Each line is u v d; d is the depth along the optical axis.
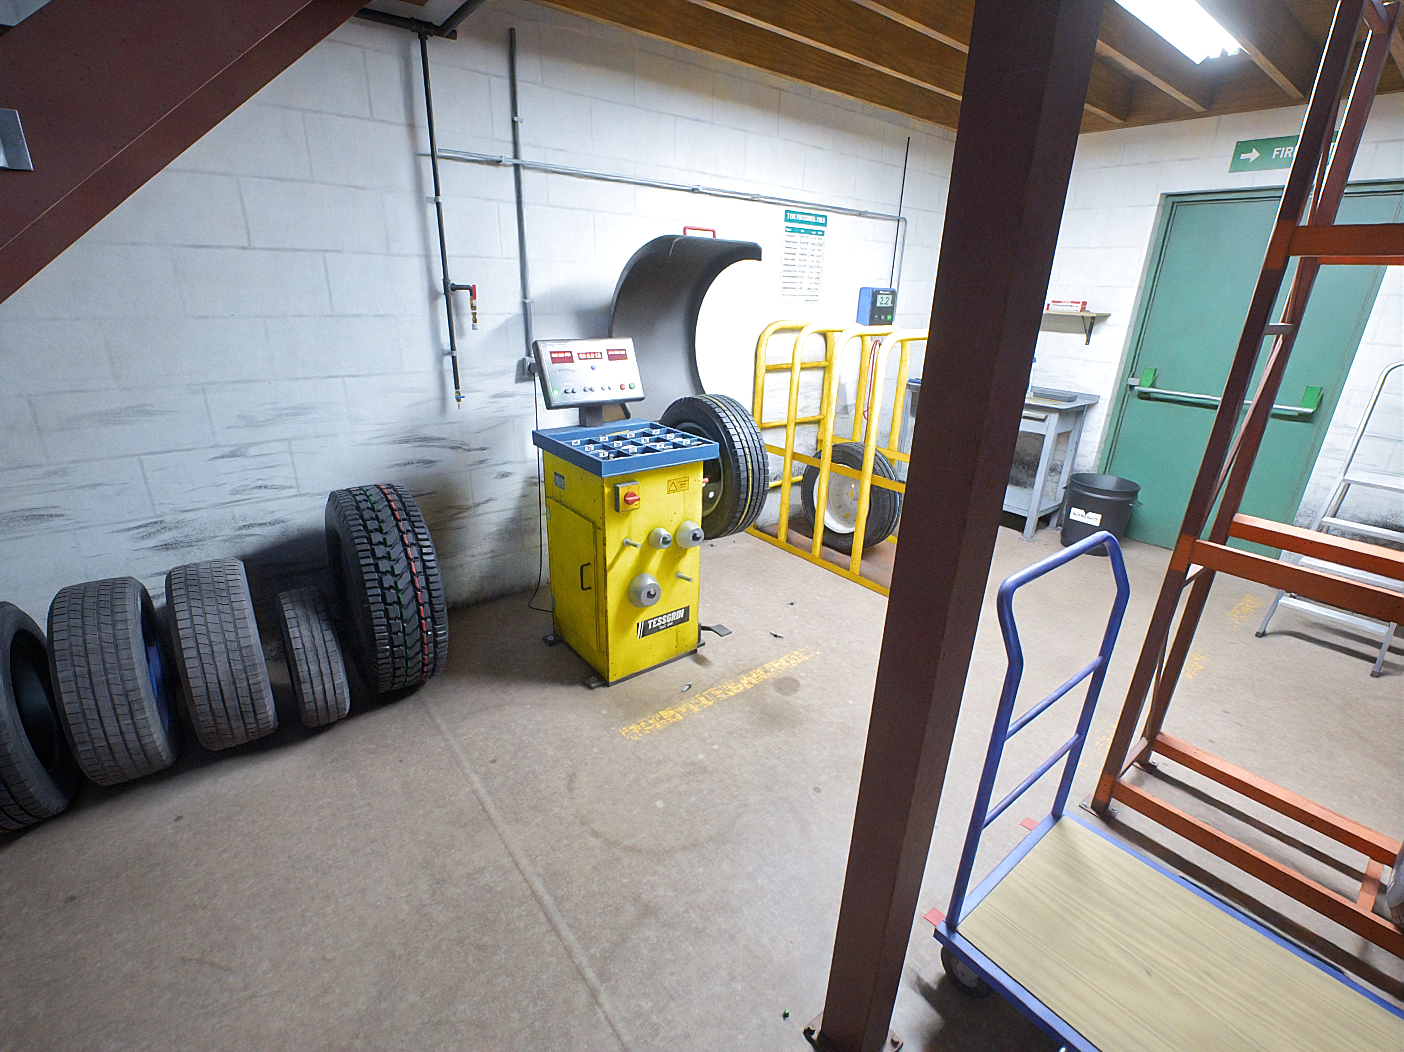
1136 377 3.970
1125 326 3.831
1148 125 3.538
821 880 1.691
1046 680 2.608
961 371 0.798
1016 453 4.522
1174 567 1.643
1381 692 2.577
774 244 3.555
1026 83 0.672
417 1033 1.309
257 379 2.274
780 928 1.558
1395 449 3.021
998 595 1.156
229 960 1.433
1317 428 3.343
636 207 2.979
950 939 1.351
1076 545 1.332
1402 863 1.544
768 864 1.734
